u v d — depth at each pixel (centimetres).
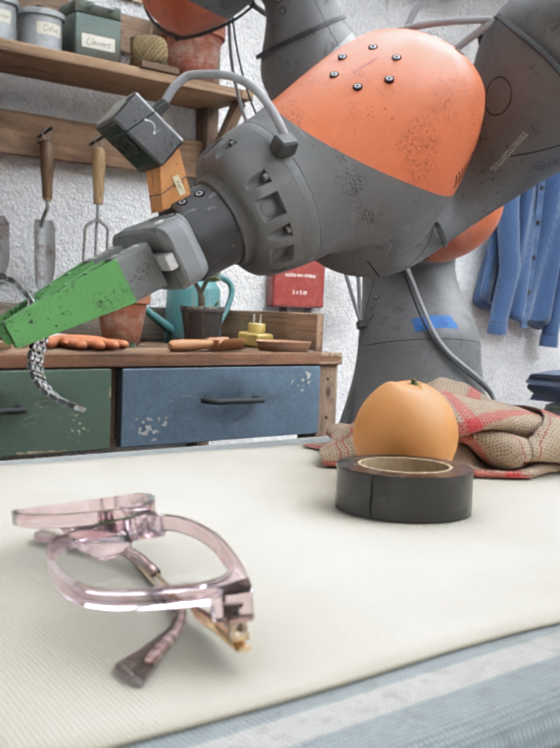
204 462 50.0
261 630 24.4
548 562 32.2
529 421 49.9
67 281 59.7
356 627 24.9
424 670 22.5
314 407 180.2
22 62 178.7
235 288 229.3
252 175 58.8
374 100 60.5
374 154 60.5
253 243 61.0
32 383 144.1
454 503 37.9
